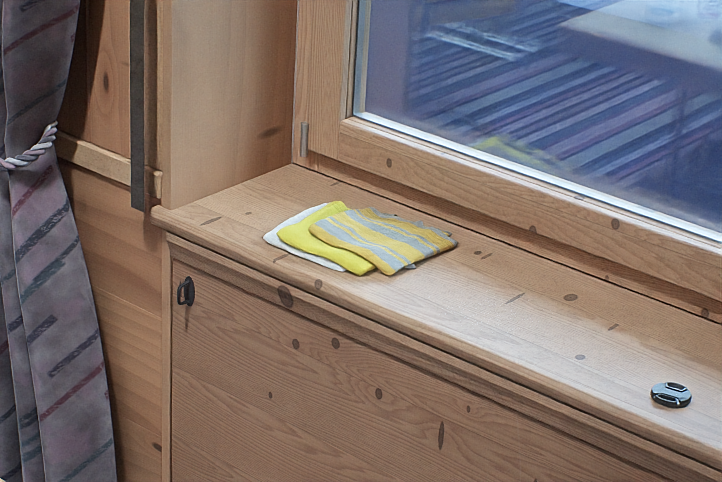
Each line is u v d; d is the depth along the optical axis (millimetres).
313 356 2523
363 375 2464
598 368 2233
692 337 2333
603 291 2454
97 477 2853
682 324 2369
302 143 2779
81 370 2775
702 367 2252
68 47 2580
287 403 2597
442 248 2538
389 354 2414
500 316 2360
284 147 2823
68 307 2736
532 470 2299
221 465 2756
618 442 2167
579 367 2233
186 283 2655
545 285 2462
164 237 2668
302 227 2535
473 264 2515
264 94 2734
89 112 2701
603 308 2402
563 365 2236
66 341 2743
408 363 2394
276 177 2788
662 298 2428
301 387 2564
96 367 2792
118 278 2783
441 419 2385
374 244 2503
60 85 2622
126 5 2557
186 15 2522
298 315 2517
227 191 2721
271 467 2672
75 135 2740
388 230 2553
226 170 2718
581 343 2297
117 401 2893
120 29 2584
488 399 2312
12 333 2754
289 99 2791
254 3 2639
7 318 2746
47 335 2713
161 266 2697
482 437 2342
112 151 2691
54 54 2574
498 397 2289
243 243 2538
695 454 2080
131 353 2823
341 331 2458
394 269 2453
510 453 2316
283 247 2514
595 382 2197
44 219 2692
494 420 2317
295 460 2627
